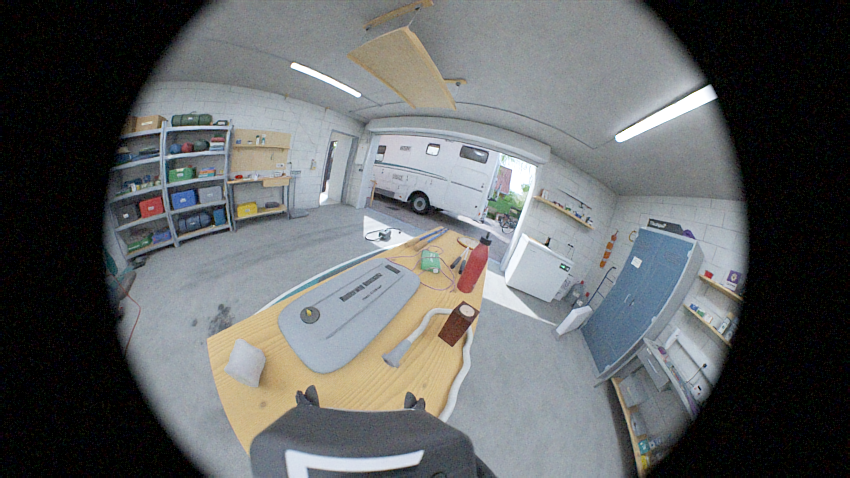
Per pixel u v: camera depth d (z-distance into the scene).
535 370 0.795
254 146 1.104
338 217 2.974
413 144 4.422
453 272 0.715
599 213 1.564
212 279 0.432
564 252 2.097
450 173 4.204
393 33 0.299
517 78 0.692
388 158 4.931
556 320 1.498
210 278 0.417
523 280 2.041
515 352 1.018
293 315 0.234
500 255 3.550
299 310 0.254
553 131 1.203
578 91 0.404
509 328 1.329
